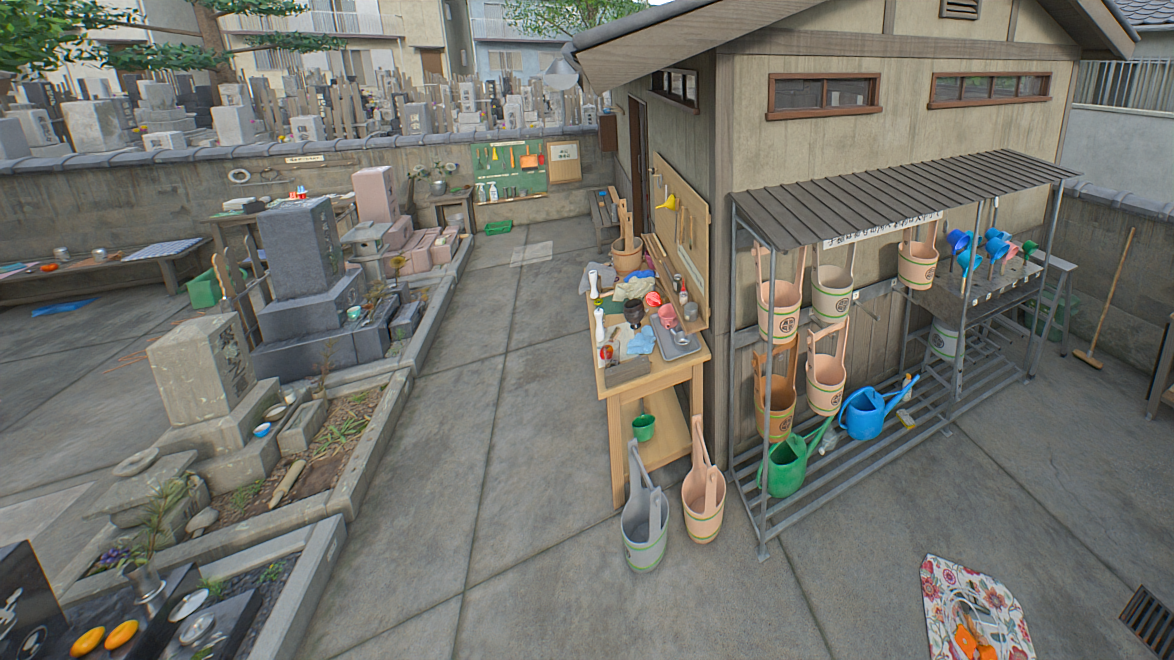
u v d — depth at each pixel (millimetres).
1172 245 2753
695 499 2026
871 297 2436
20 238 3426
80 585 1571
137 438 2314
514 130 5051
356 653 1505
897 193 1956
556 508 1995
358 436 2228
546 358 2974
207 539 1724
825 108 2057
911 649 1540
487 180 4977
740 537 1888
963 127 2624
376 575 1729
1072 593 1710
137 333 3158
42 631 1298
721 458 2168
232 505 1880
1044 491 2114
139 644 1338
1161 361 2489
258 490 1940
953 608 1645
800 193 1876
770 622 1606
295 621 1510
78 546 1811
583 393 2673
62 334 3133
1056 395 2723
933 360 2902
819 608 1650
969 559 1820
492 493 2058
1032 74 2871
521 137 5072
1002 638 1562
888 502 2048
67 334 3134
